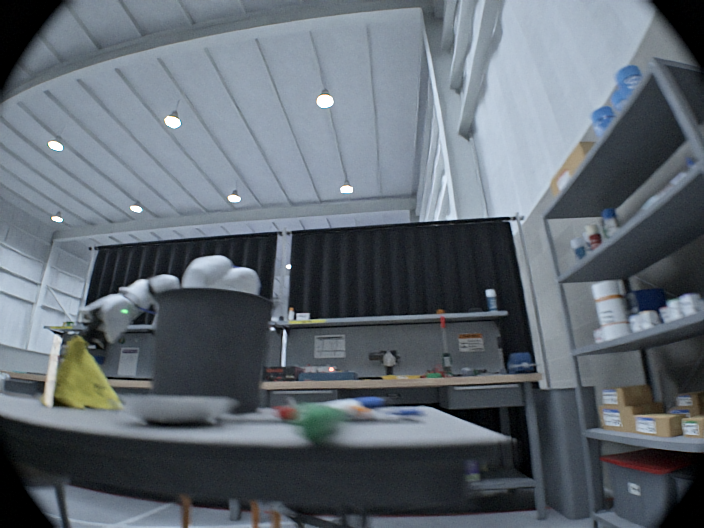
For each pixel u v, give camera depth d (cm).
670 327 109.7
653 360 177.9
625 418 145.9
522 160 386.2
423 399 267.3
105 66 842.4
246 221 1724.0
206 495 31.6
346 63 993.9
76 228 1859.7
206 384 69.7
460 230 335.3
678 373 157.3
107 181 1461.6
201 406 40.4
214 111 1150.9
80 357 70.3
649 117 127.4
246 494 31.3
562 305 193.6
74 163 1351.8
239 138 1286.0
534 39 321.0
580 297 260.2
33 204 1616.2
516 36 357.8
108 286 360.9
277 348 297.1
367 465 28.5
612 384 218.5
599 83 224.0
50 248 1836.1
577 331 266.4
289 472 31.7
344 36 909.2
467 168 599.0
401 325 292.5
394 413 62.0
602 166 161.0
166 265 361.4
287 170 1484.2
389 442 29.2
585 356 254.5
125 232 1793.3
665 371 167.5
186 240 364.9
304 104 1141.4
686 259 151.5
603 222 169.3
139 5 772.1
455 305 309.3
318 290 333.6
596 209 202.0
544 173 340.7
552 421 197.9
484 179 558.1
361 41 925.2
